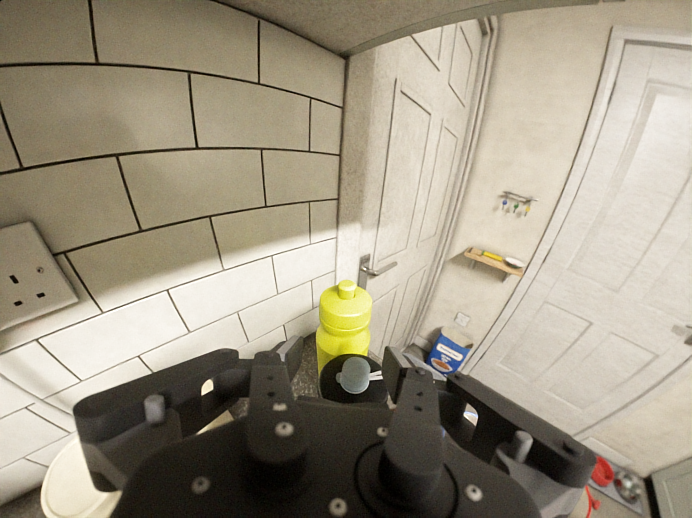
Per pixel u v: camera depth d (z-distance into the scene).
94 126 0.089
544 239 0.729
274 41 0.149
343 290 0.199
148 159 0.131
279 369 0.061
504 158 0.741
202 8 0.094
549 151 0.598
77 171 0.092
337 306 0.199
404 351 1.502
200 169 0.169
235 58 0.137
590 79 0.382
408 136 0.459
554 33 0.382
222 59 0.130
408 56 0.326
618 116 0.372
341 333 0.203
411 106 0.413
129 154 0.120
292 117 0.212
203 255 0.210
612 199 0.489
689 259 0.321
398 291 0.881
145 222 0.150
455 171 0.830
